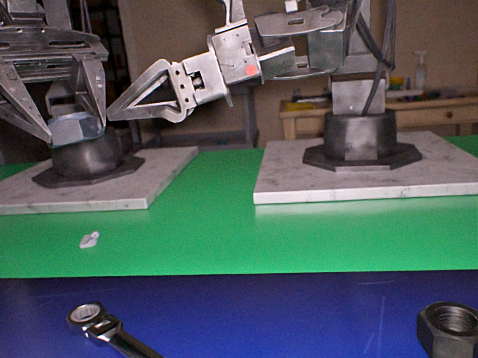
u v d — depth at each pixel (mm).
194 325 334
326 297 354
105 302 379
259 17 362
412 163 666
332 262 418
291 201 592
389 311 328
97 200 632
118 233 543
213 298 369
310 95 2641
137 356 294
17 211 653
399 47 2489
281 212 561
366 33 548
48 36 406
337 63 374
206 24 2570
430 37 2452
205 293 378
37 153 4149
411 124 2081
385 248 436
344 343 297
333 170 662
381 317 322
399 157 675
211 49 298
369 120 660
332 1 361
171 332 328
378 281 371
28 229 589
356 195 577
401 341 294
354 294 355
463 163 640
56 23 728
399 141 820
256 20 361
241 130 2715
